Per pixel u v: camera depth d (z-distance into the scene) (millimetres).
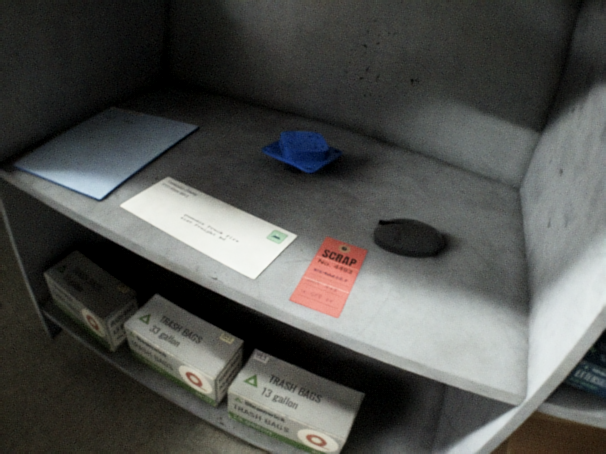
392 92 823
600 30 452
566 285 404
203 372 676
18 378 770
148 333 720
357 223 619
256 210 609
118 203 574
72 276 793
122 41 817
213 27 896
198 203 600
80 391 798
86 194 573
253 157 739
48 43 626
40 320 927
